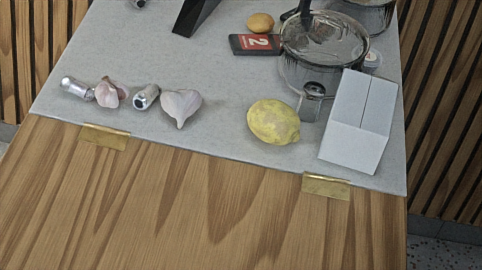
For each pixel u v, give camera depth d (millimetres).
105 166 1098
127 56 1325
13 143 1119
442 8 1712
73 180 1068
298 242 1006
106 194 1052
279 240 1007
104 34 1374
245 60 1346
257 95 1266
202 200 1058
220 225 1022
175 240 993
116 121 1181
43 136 1138
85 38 1358
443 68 1817
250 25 1395
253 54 1351
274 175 1111
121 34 1378
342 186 1100
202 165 1117
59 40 2082
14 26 2106
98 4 1455
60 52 2109
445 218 2148
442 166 2021
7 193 1034
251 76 1308
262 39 1379
